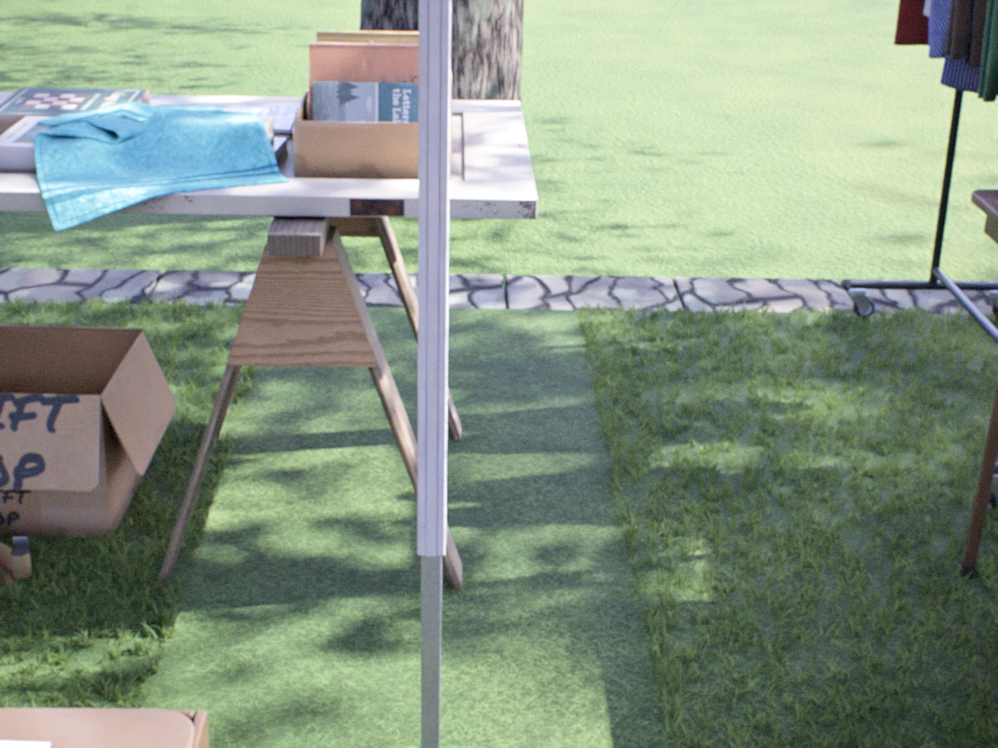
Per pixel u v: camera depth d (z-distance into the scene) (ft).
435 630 5.552
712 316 13.673
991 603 9.053
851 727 7.870
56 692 8.035
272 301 8.427
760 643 8.706
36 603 8.855
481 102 10.492
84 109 9.461
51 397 9.295
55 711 3.992
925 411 11.762
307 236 8.039
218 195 8.193
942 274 13.467
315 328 8.495
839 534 9.911
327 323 8.486
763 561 9.536
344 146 8.576
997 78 10.278
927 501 10.307
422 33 4.720
